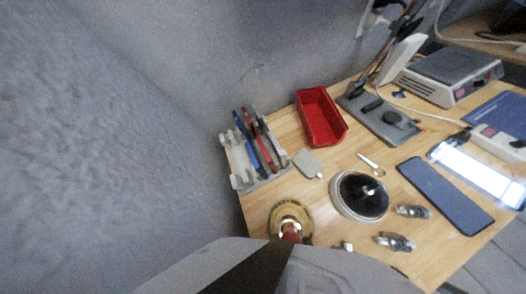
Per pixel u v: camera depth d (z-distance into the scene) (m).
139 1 0.165
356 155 0.338
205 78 0.274
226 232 0.230
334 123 0.363
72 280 0.071
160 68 0.226
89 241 0.082
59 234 0.073
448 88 0.352
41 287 0.062
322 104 0.423
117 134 0.131
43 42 0.109
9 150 0.071
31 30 0.105
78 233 0.080
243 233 0.291
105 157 0.112
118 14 0.165
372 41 0.428
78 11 0.151
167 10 0.181
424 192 0.266
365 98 0.424
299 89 0.444
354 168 0.320
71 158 0.092
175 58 0.225
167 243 0.127
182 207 0.164
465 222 0.233
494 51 0.435
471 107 0.373
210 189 0.247
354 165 0.324
